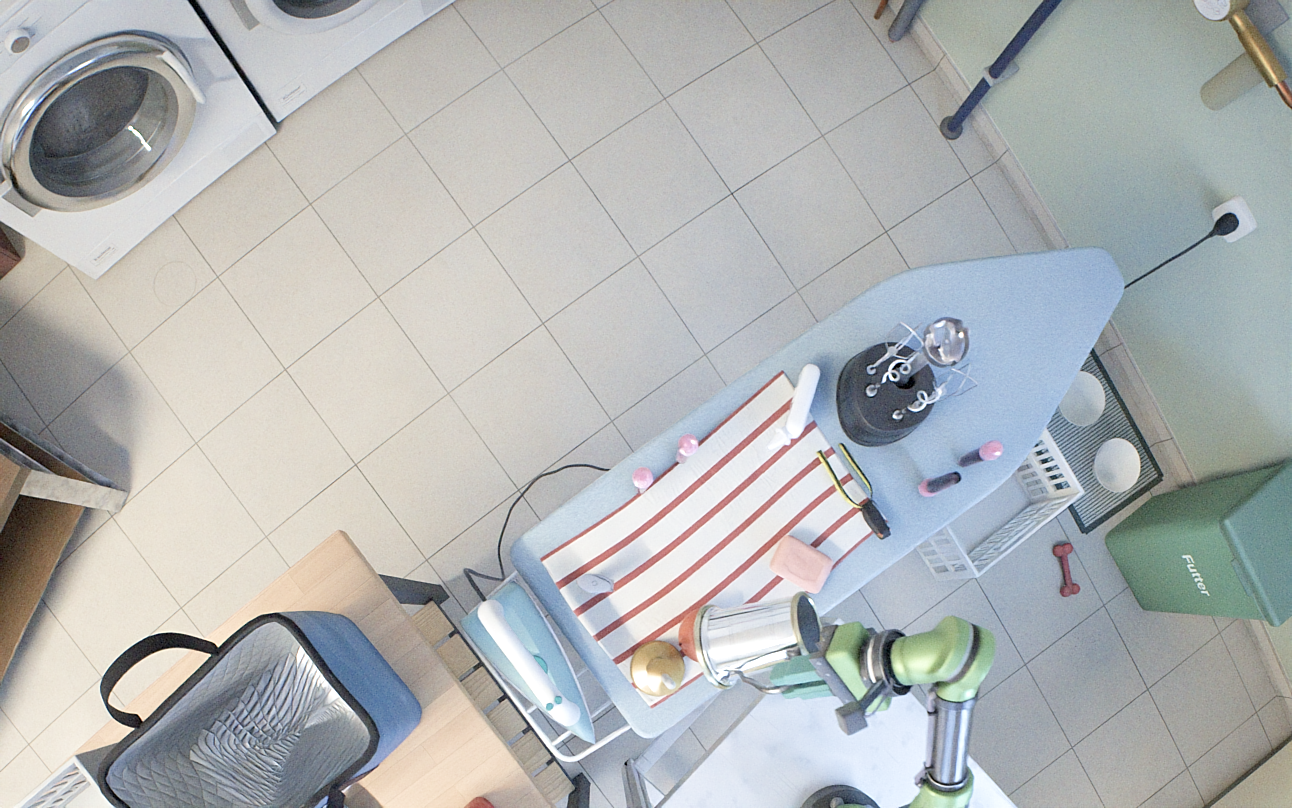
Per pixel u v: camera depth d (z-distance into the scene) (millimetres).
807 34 1843
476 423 1968
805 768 1489
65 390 1837
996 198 1974
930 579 2163
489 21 1764
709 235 1930
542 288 1918
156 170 1545
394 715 1082
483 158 1838
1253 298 1569
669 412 2010
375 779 1270
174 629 1987
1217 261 1587
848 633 812
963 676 747
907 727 1494
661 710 1276
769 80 1861
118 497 1864
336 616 1150
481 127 1821
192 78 1341
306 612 1047
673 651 1243
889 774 1508
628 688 1263
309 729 1234
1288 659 2207
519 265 1901
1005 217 1986
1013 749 2286
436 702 1256
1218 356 1764
